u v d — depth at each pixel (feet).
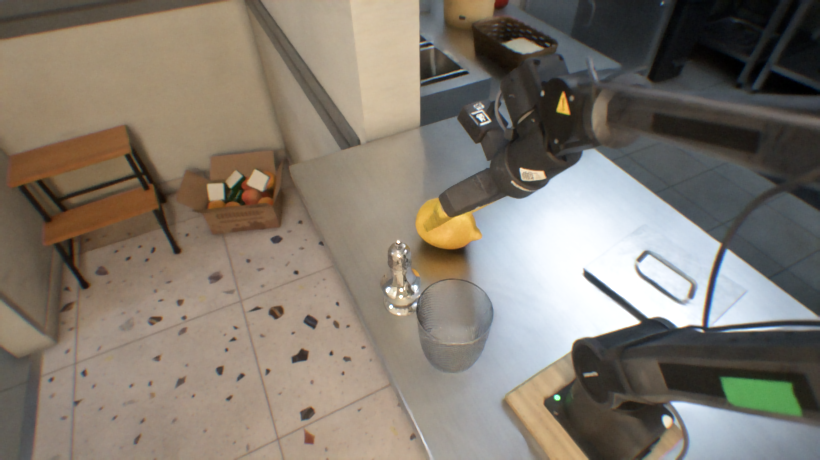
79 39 5.550
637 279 2.019
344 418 4.793
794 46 9.423
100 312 5.796
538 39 4.128
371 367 5.198
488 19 4.303
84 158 5.639
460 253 2.185
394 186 2.546
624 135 1.099
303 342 5.441
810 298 5.766
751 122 0.720
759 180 7.413
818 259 6.215
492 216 2.362
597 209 2.386
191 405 4.919
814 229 6.615
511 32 4.387
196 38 6.131
